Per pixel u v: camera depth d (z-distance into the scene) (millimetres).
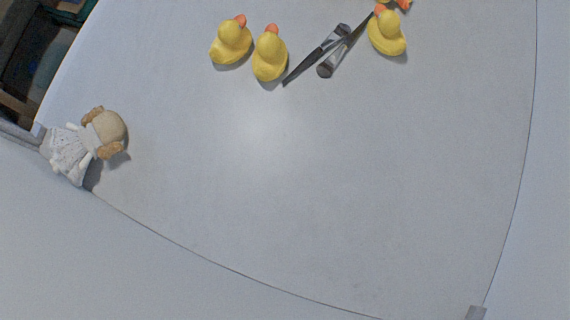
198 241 550
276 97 653
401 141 618
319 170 601
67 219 339
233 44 647
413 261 532
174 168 601
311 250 546
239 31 623
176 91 658
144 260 364
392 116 637
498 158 599
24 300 125
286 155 612
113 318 180
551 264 361
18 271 152
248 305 368
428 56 684
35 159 523
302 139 623
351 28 708
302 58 683
